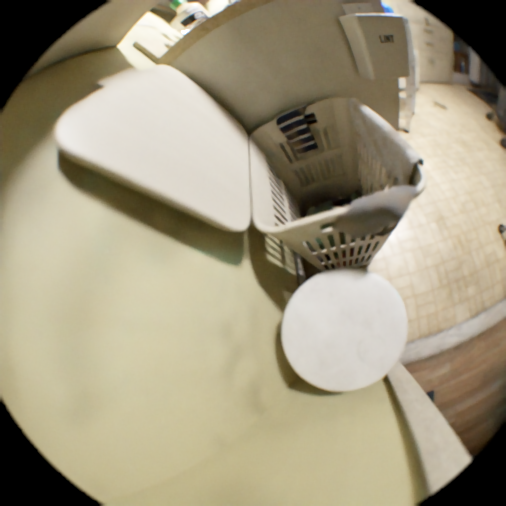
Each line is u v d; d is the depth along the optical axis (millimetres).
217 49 170
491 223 244
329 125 369
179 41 121
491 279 224
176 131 176
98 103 69
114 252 122
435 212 478
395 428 91
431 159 502
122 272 127
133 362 106
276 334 383
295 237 294
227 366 214
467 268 334
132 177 118
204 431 126
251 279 348
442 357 306
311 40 145
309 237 299
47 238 58
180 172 173
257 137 410
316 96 311
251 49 180
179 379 141
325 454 96
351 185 602
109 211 121
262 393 260
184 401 131
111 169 99
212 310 227
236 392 206
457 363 242
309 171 618
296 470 77
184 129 190
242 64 221
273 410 247
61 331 56
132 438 56
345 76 230
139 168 125
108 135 91
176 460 70
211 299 232
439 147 463
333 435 133
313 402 256
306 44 159
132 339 115
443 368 281
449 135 401
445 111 383
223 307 249
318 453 102
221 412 165
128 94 102
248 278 338
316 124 371
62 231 73
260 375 276
